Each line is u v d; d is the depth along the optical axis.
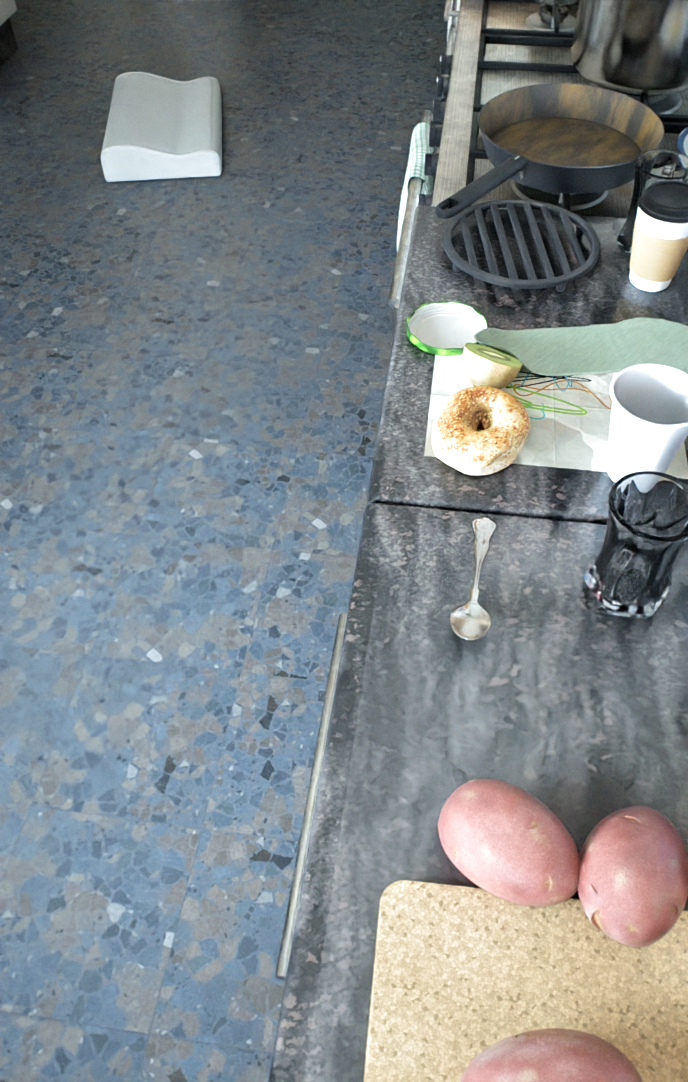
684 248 0.928
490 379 0.834
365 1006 0.505
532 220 1.043
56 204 2.840
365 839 0.570
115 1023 1.282
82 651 1.709
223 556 1.864
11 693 1.648
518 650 0.664
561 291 0.974
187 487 1.998
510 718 0.627
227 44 3.708
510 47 1.556
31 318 2.431
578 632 0.675
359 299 2.479
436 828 0.574
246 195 2.870
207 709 1.622
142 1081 1.234
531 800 0.536
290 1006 0.506
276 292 2.505
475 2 1.703
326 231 2.720
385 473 0.790
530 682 0.646
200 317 2.428
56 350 2.335
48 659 1.697
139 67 3.556
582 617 0.684
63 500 1.975
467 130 1.344
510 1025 0.494
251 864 1.433
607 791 0.590
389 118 3.235
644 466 0.744
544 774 0.598
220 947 1.350
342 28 3.817
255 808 1.496
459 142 1.318
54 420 2.152
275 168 2.989
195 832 1.469
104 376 2.262
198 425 2.136
